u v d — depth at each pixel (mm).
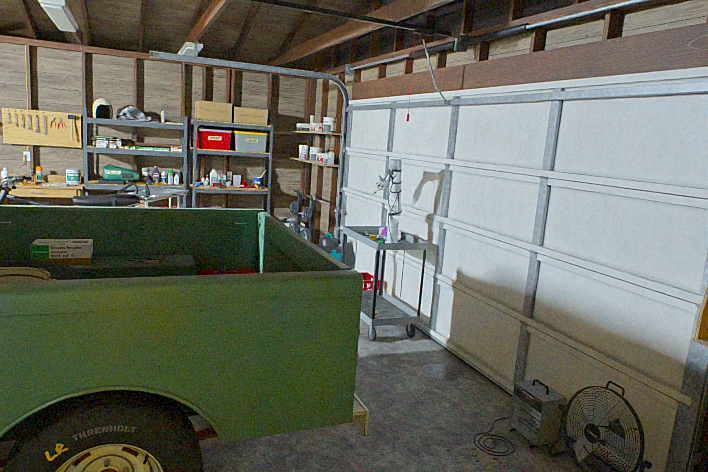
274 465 2723
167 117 7273
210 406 1956
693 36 2526
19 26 6463
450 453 2947
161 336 1835
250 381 2000
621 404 2879
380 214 5641
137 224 3343
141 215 3342
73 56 6697
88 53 6756
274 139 7923
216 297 1886
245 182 7613
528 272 3503
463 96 4236
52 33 6673
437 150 4594
